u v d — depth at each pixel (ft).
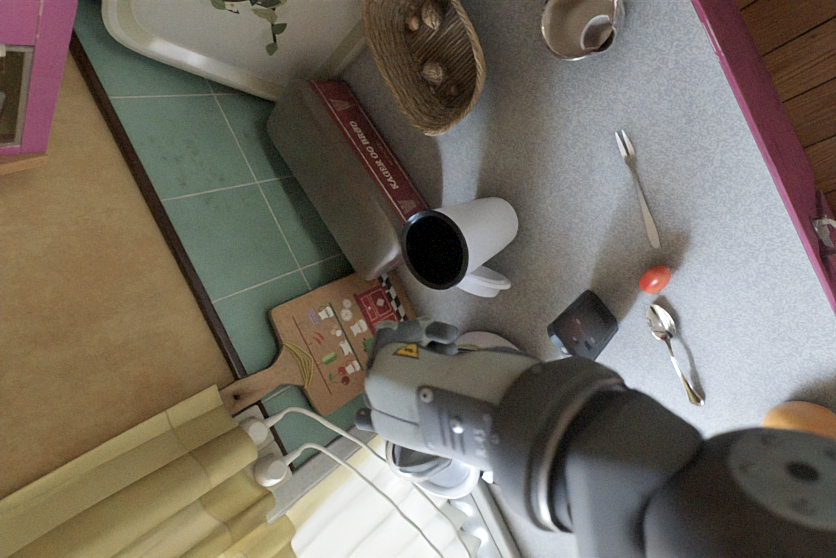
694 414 1.867
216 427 1.663
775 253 1.532
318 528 2.156
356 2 2.068
